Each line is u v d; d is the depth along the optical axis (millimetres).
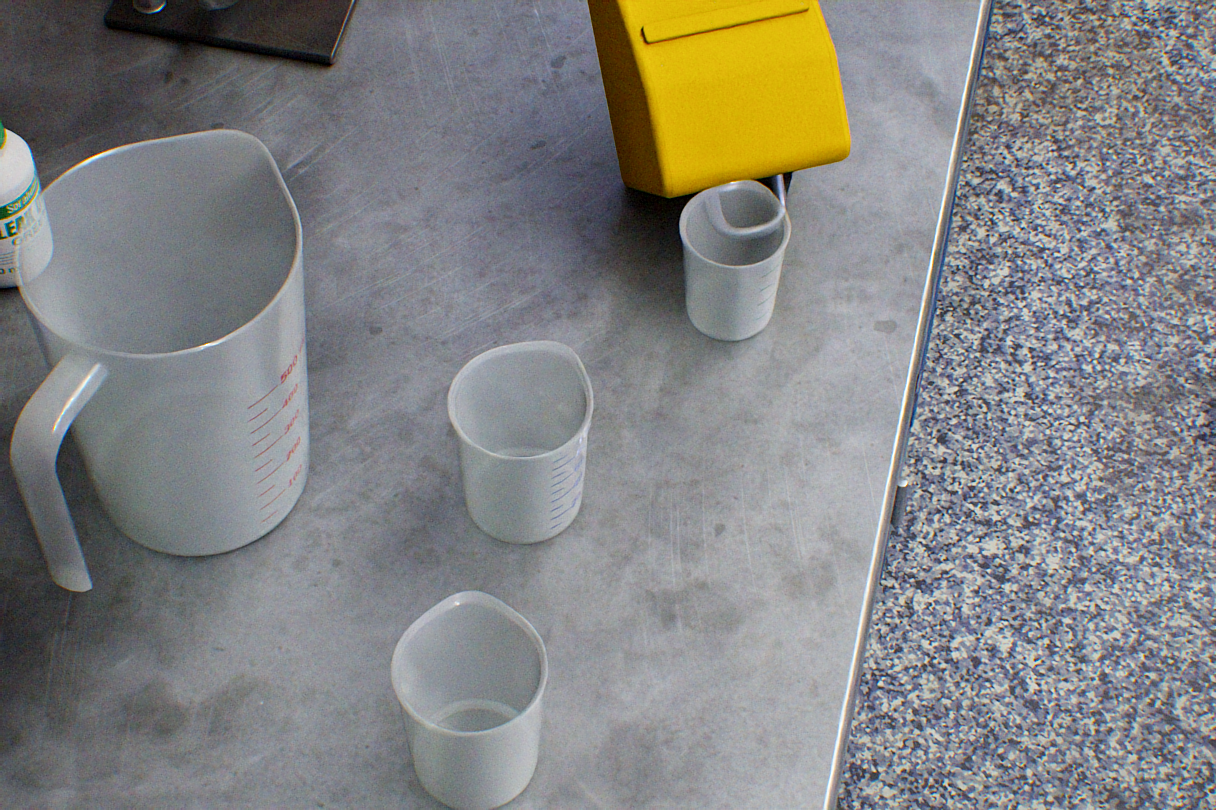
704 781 969
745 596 1016
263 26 1186
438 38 1191
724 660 999
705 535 1033
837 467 1052
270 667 996
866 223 1128
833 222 1128
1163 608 2082
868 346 1088
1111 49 2441
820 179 1142
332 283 1106
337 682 992
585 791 966
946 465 2162
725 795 965
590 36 1192
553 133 1157
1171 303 2264
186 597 1014
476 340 1089
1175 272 2284
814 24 1071
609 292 1104
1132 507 2138
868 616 1014
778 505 1041
